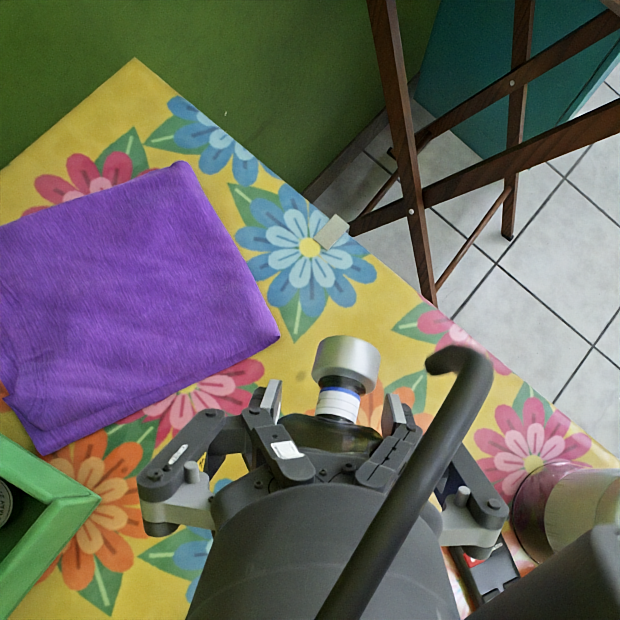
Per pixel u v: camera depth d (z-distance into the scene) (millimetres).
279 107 782
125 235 354
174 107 385
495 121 1173
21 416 334
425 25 1041
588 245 1326
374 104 1104
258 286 381
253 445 178
